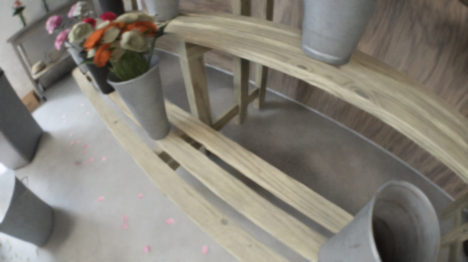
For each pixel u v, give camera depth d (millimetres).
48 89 1474
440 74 414
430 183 670
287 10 736
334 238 297
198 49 488
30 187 691
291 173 779
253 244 383
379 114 232
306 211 427
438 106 248
